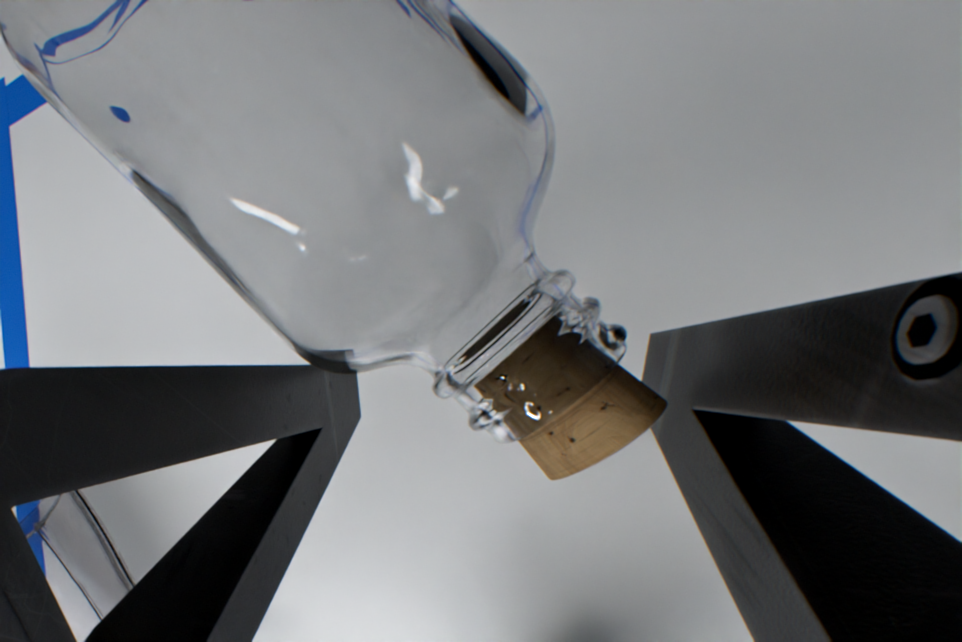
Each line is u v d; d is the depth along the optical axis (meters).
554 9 0.257
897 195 0.209
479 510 0.288
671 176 0.239
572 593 0.269
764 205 0.226
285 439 0.086
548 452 0.070
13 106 0.444
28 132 0.438
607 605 0.262
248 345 0.351
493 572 0.287
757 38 0.224
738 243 0.230
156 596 0.070
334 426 0.089
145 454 0.050
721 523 0.058
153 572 0.073
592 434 0.065
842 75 0.213
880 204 0.211
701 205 0.235
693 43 0.234
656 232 0.243
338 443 0.091
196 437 0.057
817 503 0.051
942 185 0.203
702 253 0.236
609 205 0.251
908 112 0.206
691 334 0.064
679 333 0.067
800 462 0.055
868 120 0.211
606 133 0.250
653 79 0.241
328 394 0.086
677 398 0.068
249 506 0.077
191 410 0.055
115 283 0.404
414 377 0.300
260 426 0.068
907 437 0.211
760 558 0.052
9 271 0.461
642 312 0.247
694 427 0.064
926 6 0.201
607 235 0.252
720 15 0.229
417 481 0.303
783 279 0.224
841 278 0.217
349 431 0.095
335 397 0.088
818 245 0.219
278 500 0.076
